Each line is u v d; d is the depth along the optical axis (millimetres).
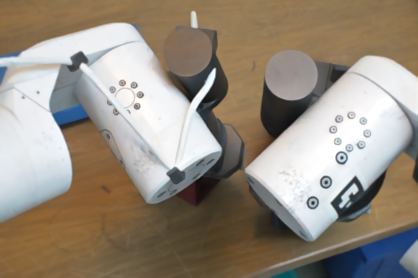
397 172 697
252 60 828
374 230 641
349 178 353
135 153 377
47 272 596
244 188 675
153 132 373
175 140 372
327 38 866
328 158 350
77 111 706
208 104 454
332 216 359
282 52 369
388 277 1341
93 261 606
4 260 604
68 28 866
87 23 875
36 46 367
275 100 372
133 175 385
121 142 382
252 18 895
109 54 388
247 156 708
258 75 807
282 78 365
